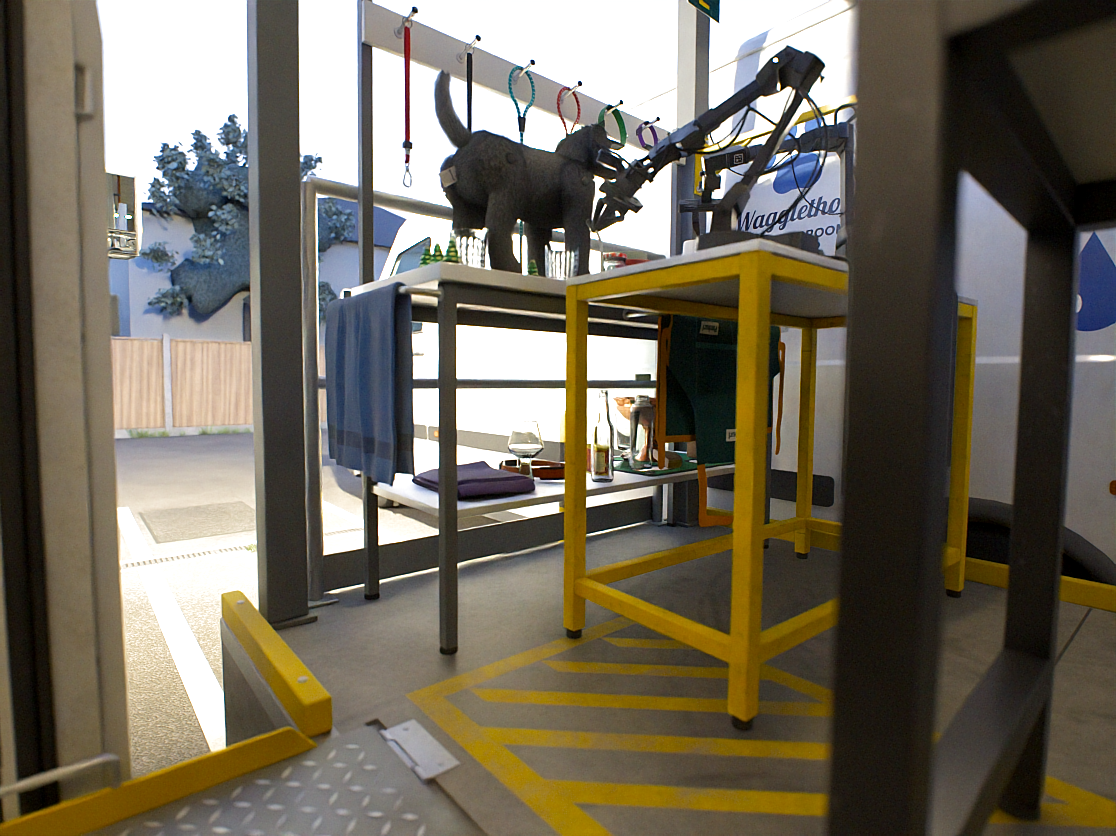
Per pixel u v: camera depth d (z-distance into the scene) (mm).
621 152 2913
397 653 1224
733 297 1418
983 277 1730
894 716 351
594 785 825
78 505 728
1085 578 1611
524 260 3474
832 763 379
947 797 484
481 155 1296
